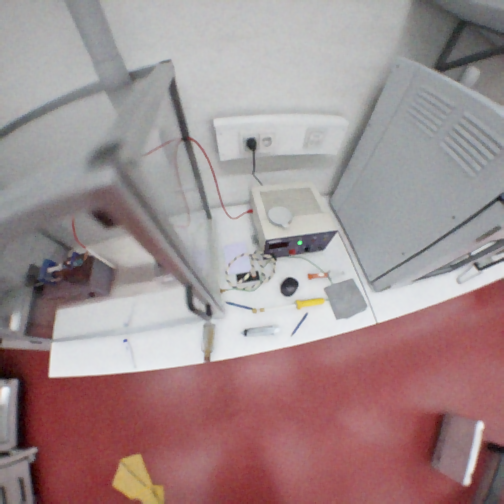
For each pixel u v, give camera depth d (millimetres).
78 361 593
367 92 457
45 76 248
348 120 558
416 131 356
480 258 527
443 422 1020
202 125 519
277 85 436
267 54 353
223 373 1252
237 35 303
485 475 774
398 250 532
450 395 1110
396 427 1058
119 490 876
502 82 311
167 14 232
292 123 503
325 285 727
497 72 286
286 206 721
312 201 697
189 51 319
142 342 634
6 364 1168
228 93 441
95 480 884
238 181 775
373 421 1090
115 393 1165
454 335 1314
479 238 280
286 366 1271
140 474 939
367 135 528
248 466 998
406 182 441
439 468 804
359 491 890
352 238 773
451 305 1433
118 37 245
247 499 902
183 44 301
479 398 1065
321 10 253
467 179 276
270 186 728
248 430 1098
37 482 793
